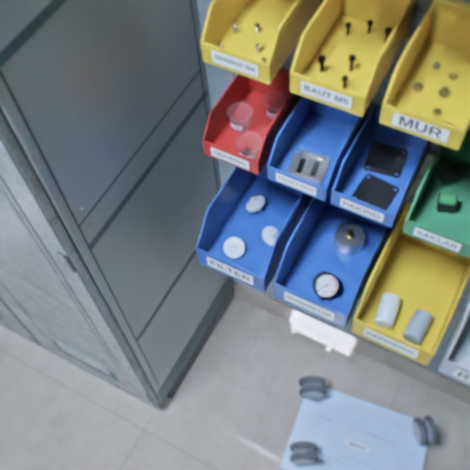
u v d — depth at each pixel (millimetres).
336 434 1807
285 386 1910
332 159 1086
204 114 1305
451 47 890
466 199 1029
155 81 1075
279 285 1210
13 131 813
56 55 823
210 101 1307
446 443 1800
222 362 1960
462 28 856
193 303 1723
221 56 884
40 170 888
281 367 1941
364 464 1754
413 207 976
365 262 1289
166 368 1735
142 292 1380
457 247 968
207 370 1949
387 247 1179
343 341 1937
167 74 1102
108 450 1841
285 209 1365
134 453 1832
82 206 1024
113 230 1150
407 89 860
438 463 1774
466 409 1846
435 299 1239
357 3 907
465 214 1015
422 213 1021
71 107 895
